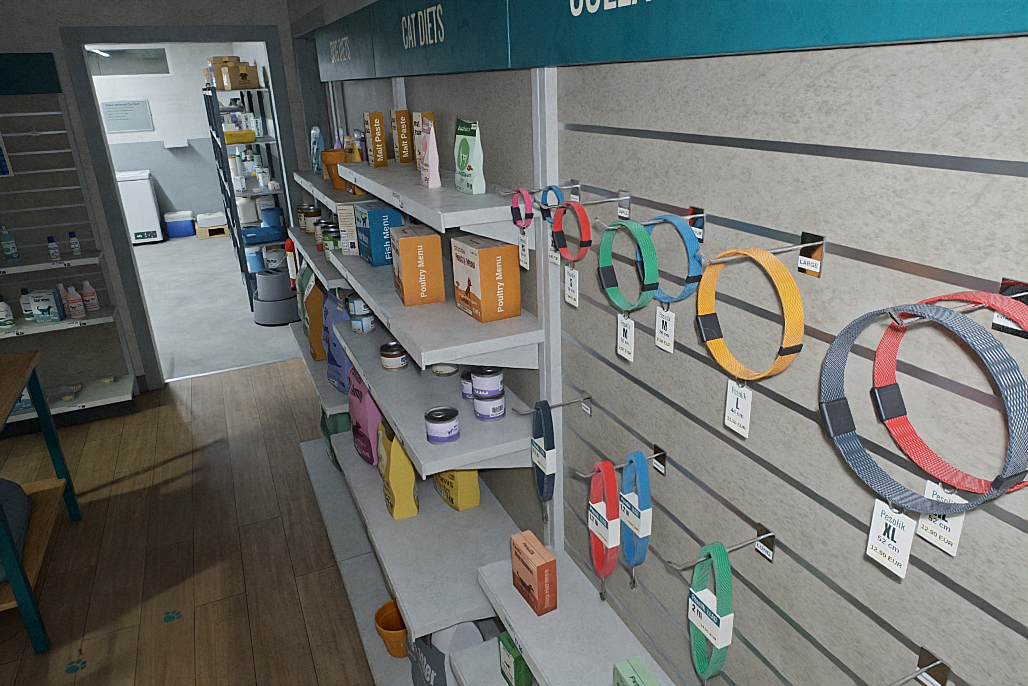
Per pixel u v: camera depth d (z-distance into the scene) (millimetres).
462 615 1554
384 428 1883
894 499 578
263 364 4738
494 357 1414
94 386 4137
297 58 4051
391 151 2358
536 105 1259
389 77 2087
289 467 3442
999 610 637
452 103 1726
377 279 1813
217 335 5333
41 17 3607
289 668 2252
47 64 3597
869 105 667
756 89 796
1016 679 634
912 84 624
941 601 692
